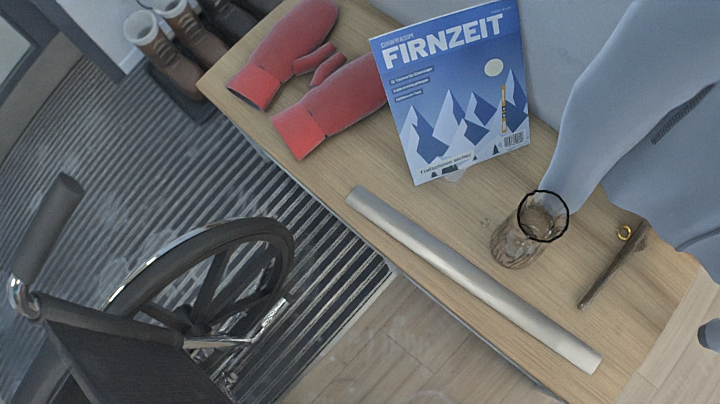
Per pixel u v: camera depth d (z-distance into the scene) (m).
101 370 0.372
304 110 0.784
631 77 0.361
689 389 1.056
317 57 0.827
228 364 0.996
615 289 0.717
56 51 1.343
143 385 0.431
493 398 1.098
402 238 0.752
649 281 0.717
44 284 1.234
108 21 1.225
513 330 0.710
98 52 1.262
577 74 0.634
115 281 1.230
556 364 0.689
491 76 0.671
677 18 0.273
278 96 0.849
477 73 0.661
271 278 1.096
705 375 1.062
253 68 0.815
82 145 1.374
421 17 0.816
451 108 0.693
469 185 0.781
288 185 1.287
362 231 0.768
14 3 1.036
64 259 1.258
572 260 0.736
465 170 0.789
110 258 1.252
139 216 1.285
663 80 0.334
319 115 0.777
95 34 1.212
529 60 0.695
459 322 1.160
